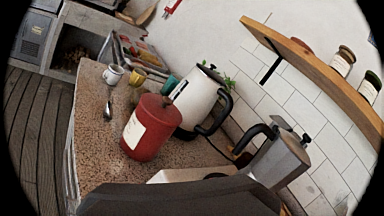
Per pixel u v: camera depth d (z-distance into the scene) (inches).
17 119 32.59
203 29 45.64
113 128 16.53
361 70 16.95
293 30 27.37
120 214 2.21
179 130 22.41
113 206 2.50
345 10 18.68
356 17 16.92
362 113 11.64
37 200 22.89
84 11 50.81
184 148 21.51
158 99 15.44
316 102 22.57
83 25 54.38
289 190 22.32
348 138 17.37
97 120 15.79
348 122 17.86
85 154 11.85
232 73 35.63
